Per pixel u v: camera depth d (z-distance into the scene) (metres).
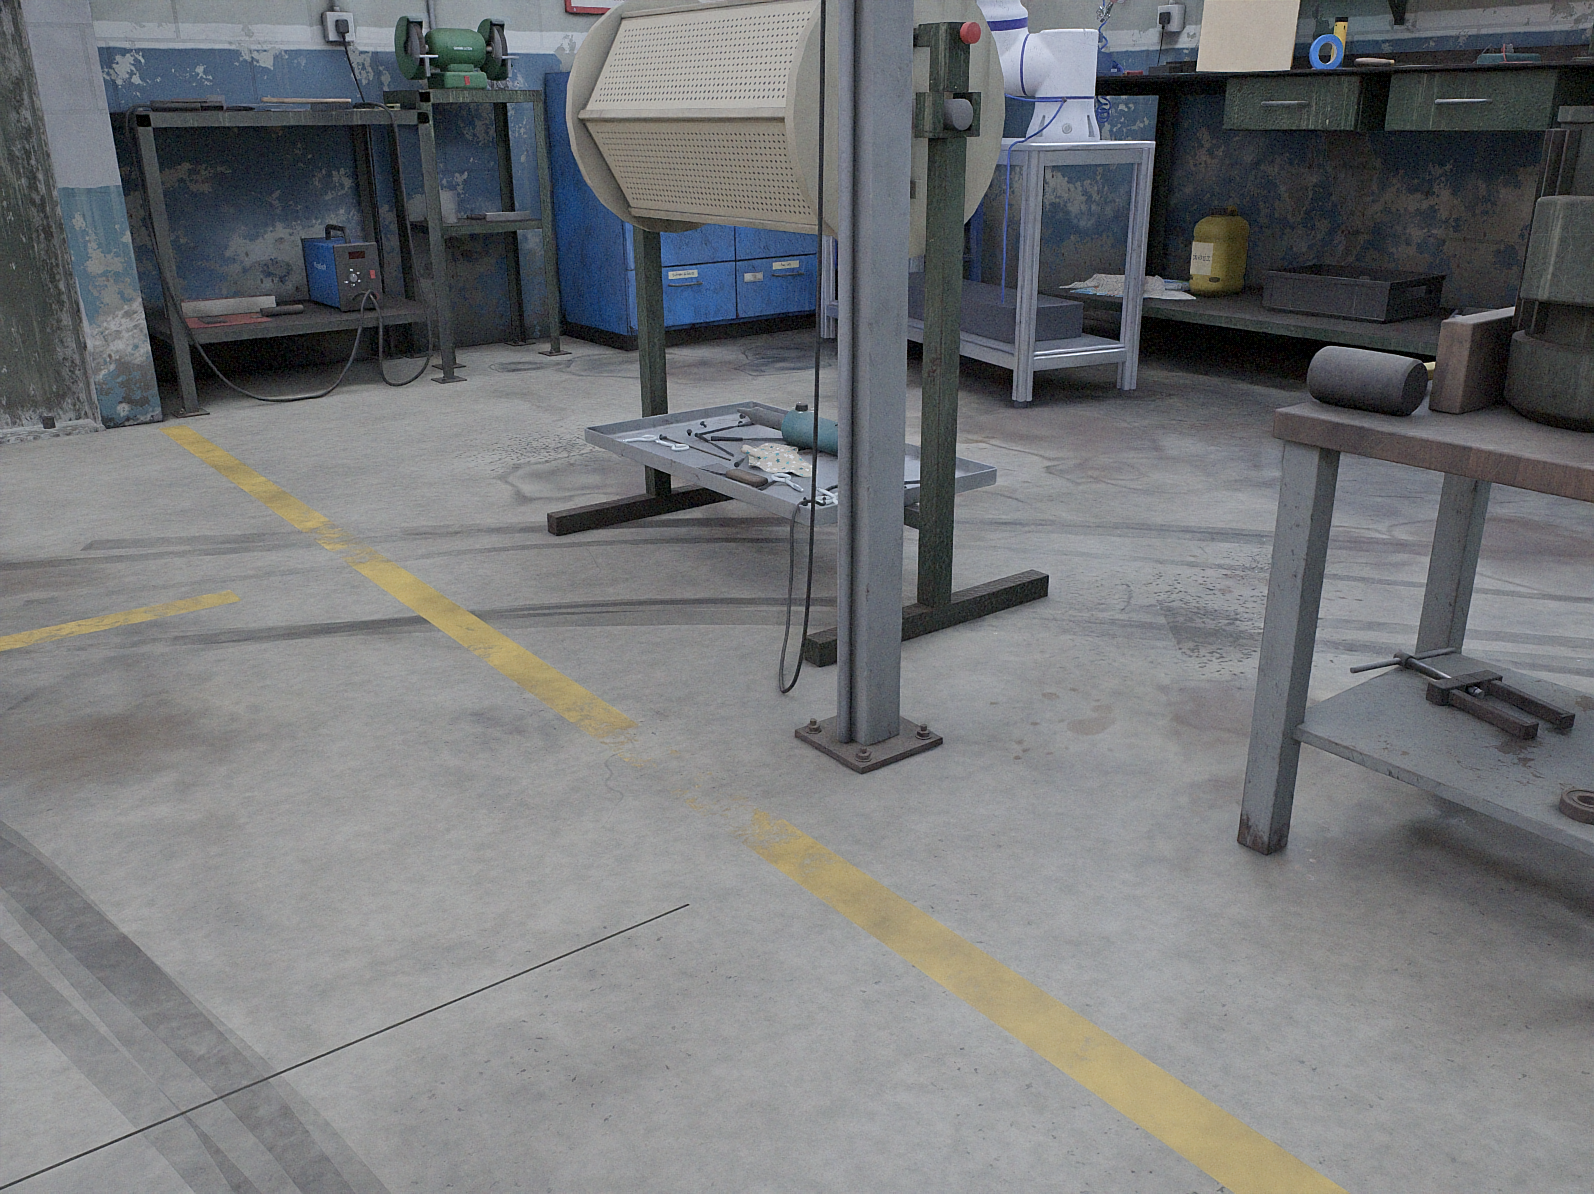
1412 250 4.160
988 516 2.723
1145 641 2.078
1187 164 4.737
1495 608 2.201
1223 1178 1.035
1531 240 1.180
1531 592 2.271
